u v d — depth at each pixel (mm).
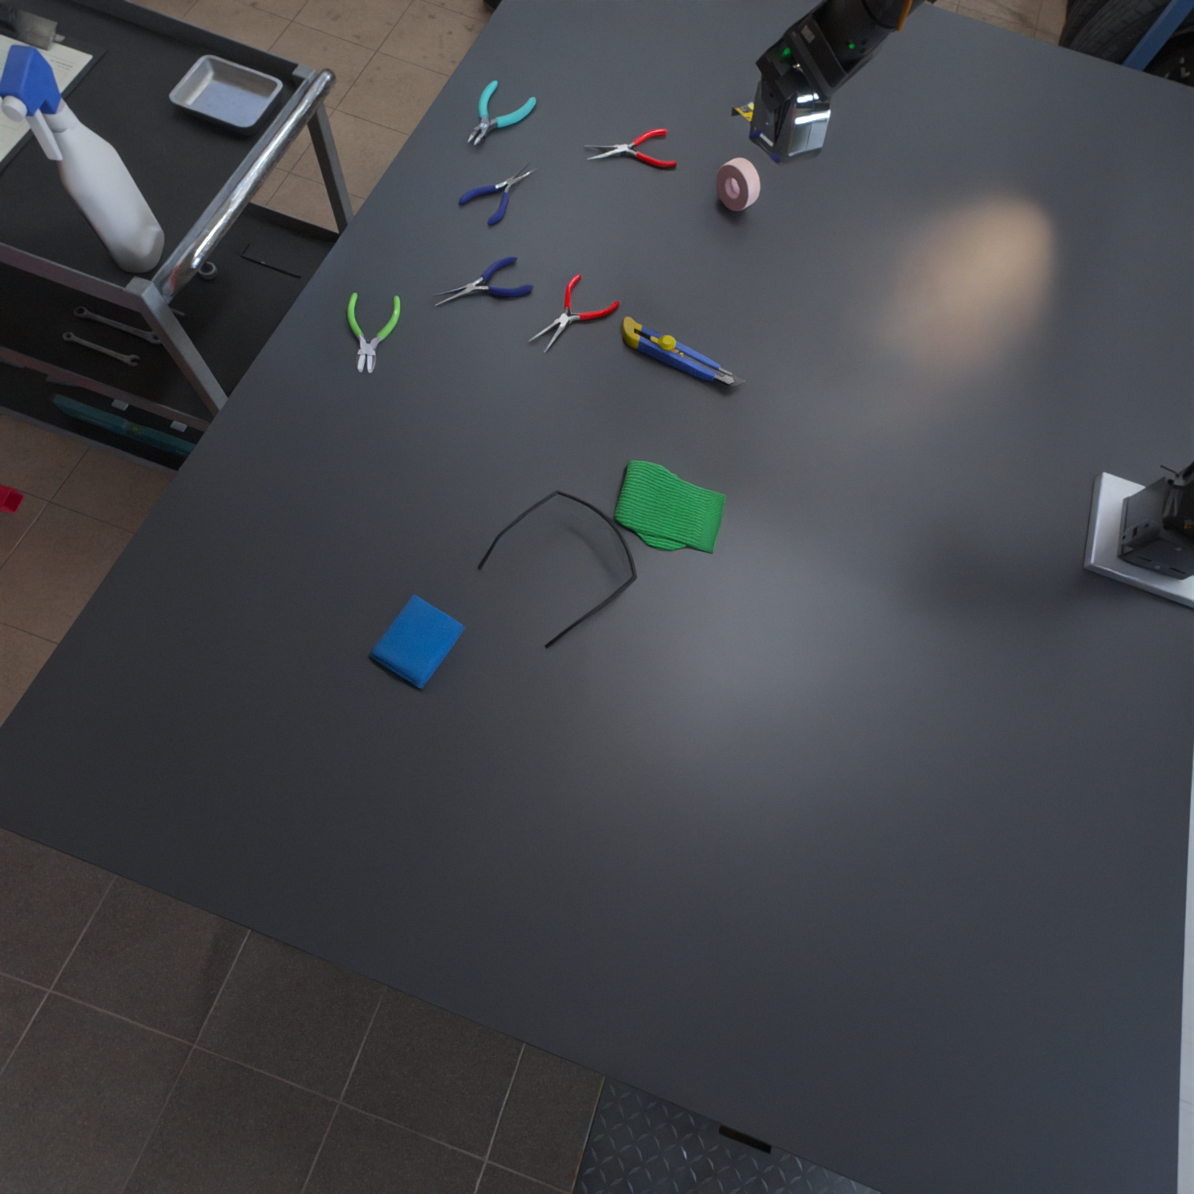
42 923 1444
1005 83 1305
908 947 778
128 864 735
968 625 920
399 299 1007
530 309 1031
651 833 795
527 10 1256
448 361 987
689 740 835
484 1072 1424
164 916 1467
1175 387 1091
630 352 1021
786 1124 710
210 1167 1334
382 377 969
